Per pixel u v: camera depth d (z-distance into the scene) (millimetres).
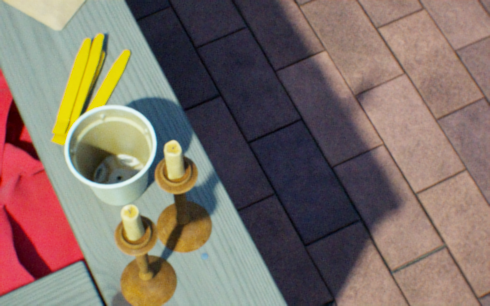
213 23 1881
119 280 1083
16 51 1205
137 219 914
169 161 947
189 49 1857
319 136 1782
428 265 1680
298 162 1760
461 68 1840
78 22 1222
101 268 1089
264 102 1810
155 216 1114
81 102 1158
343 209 1723
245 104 1808
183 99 1813
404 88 1821
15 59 1200
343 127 1789
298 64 1844
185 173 983
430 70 1838
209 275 1086
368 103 1809
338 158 1764
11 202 1191
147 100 1175
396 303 1652
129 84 1185
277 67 1842
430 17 1887
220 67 1841
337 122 1794
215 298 1075
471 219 1714
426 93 1817
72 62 1198
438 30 1874
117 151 1139
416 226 1709
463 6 1898
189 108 1815
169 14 1890
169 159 943
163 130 1159
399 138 1780
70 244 1189
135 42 1209
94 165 1131
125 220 913
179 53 1854
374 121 1794
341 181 1746
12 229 1187
